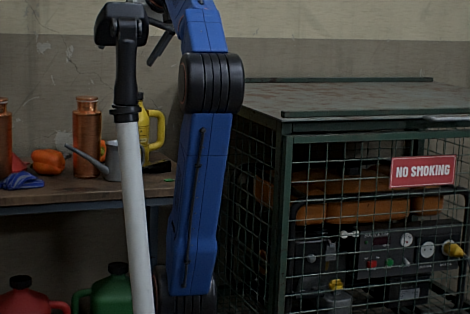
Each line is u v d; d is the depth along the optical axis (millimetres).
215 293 1908
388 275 2481
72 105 2588
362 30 2922
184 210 1729
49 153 2284
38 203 2101
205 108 1593
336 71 2916
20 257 2624
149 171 2379
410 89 2718
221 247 2886
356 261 2437
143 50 2638
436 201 2556
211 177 1695
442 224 2521
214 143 1649
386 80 2908
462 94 2639
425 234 2502
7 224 2587
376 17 2933
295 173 2651
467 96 2591
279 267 2072
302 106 2218
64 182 2236
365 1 2903
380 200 2477
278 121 2032
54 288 2687
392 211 2502
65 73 2560
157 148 2557
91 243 2703
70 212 2655
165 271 1911
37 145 2572
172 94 2705
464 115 2180
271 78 2739
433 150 3142
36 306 2309
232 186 2698
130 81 1503
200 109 1594
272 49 2806
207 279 1855
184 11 1695
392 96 2513
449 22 3053
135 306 1541
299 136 2016
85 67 2579
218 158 1672
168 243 1856
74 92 2582
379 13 2934
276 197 2061
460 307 2591
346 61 2923
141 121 2473
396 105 2315
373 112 2096
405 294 2576
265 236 2550
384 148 3004
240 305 2962
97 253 2718
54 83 2553
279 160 2036
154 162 2412
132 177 1521
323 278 2552
